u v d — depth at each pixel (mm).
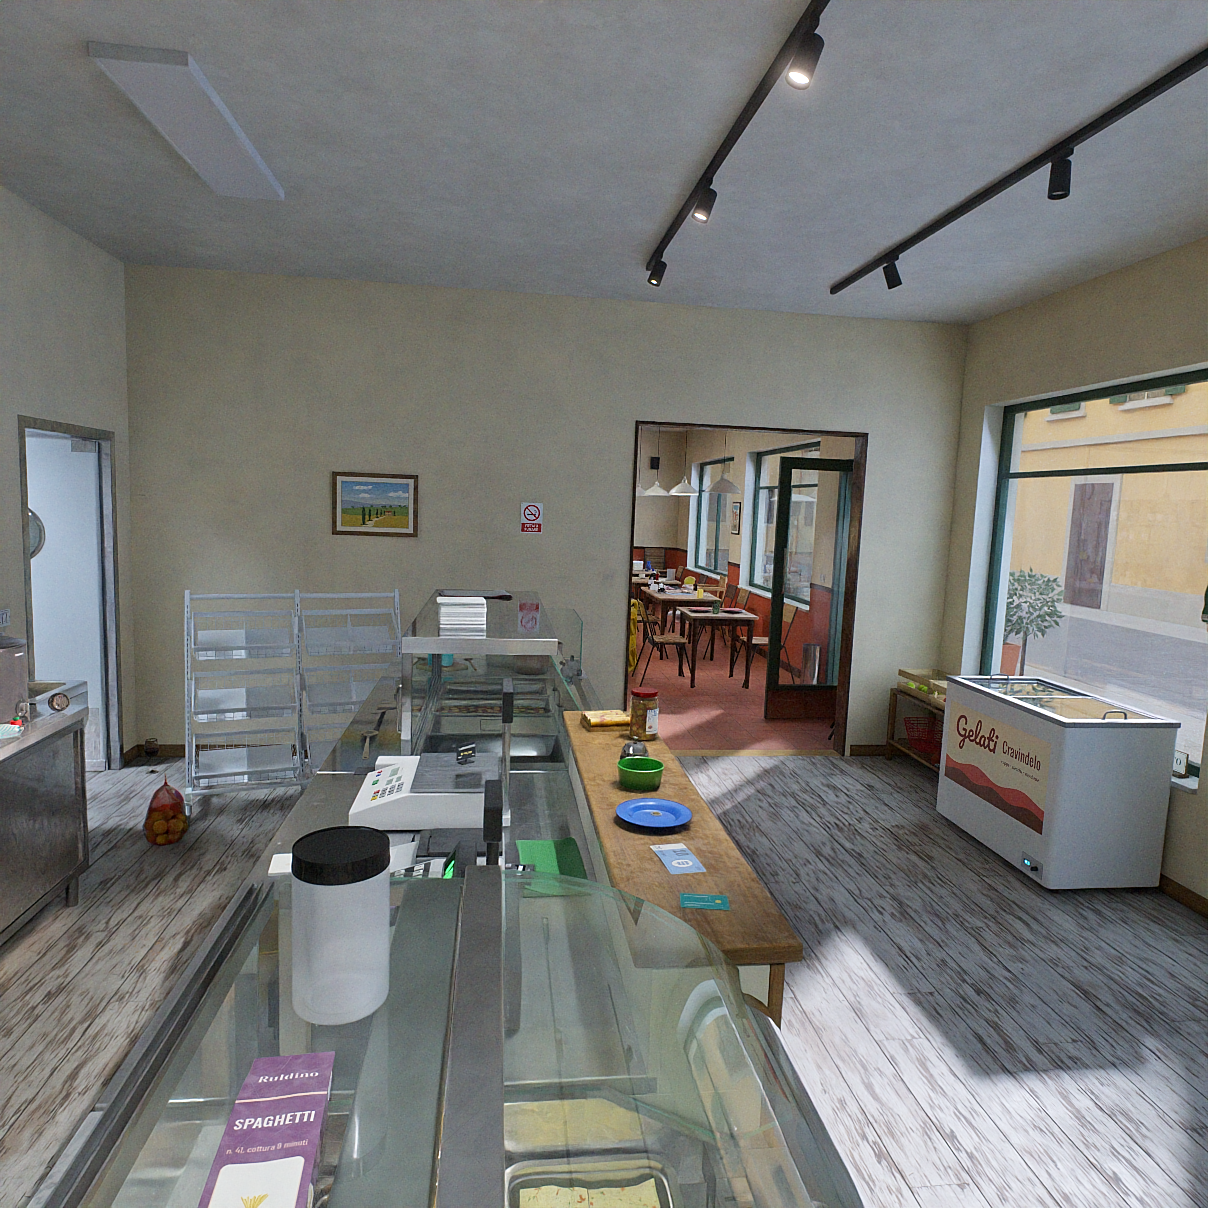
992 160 3197
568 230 4212
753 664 9748
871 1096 2574
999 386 5537
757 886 1526
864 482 5948
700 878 1550
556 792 2595
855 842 4566
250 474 5407
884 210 3764
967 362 5924
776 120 2940
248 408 5358
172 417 5304
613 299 5578
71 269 4539
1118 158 3136
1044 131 2943
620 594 5824
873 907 3816
